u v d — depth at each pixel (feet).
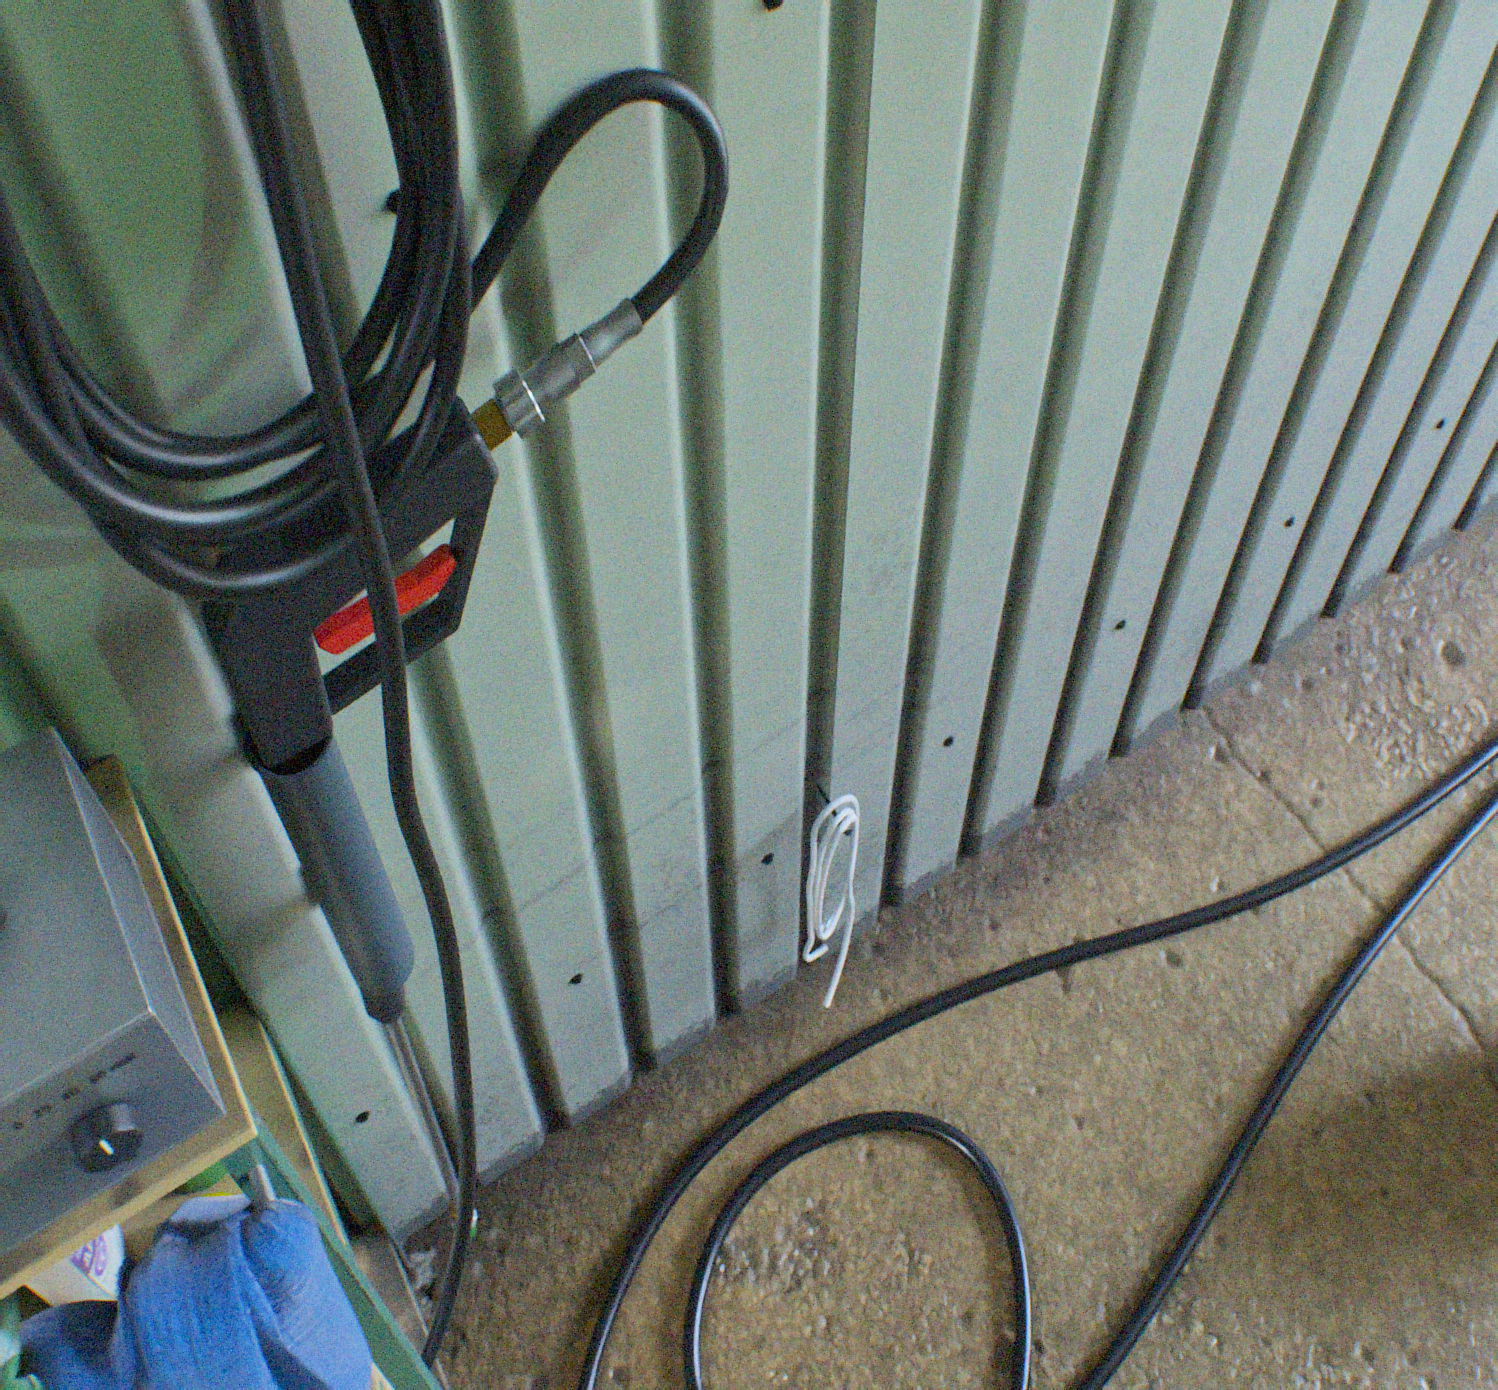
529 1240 6.121
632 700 4.449
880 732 5.440
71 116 2.457
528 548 3.757
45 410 2.295
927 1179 6.185
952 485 4.635
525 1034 5.608
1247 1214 6.100
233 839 3.886
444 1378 5.618
